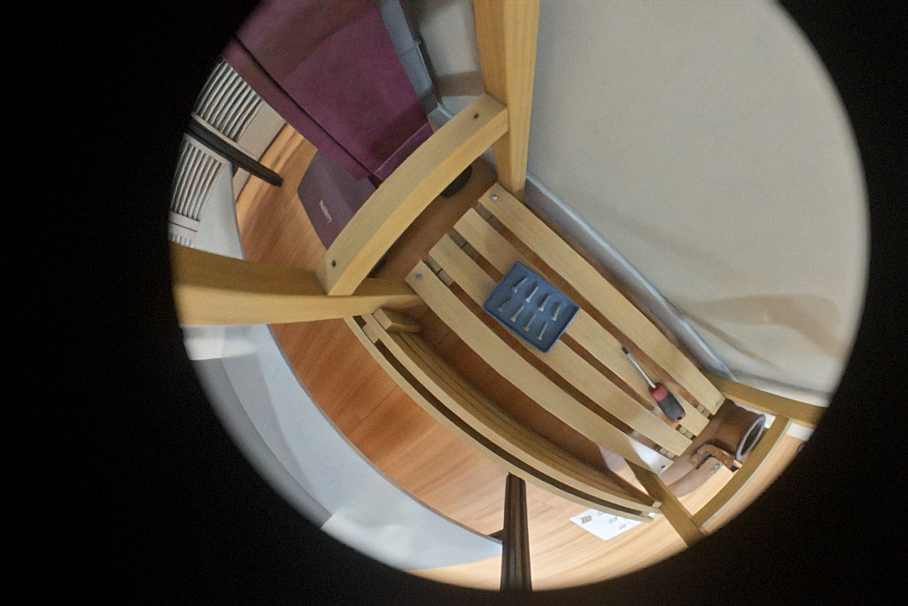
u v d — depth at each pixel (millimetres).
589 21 118
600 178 276
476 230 371
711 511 101
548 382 328
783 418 133
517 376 329
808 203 77
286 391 200
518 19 109
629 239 334
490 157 464
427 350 369
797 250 102
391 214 170
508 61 139
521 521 216
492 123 192
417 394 235
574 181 329
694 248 226
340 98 196
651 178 207
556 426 408
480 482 370
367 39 165
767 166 96
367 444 378
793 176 80
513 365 333
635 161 207
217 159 322
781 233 112
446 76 328
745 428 232
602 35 123
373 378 419
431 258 374
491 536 185
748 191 123
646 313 456
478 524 329
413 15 221
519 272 357
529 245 368
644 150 187
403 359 242
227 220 251
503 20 105
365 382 415
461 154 191
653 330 343
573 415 316
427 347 399
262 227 480
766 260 141
